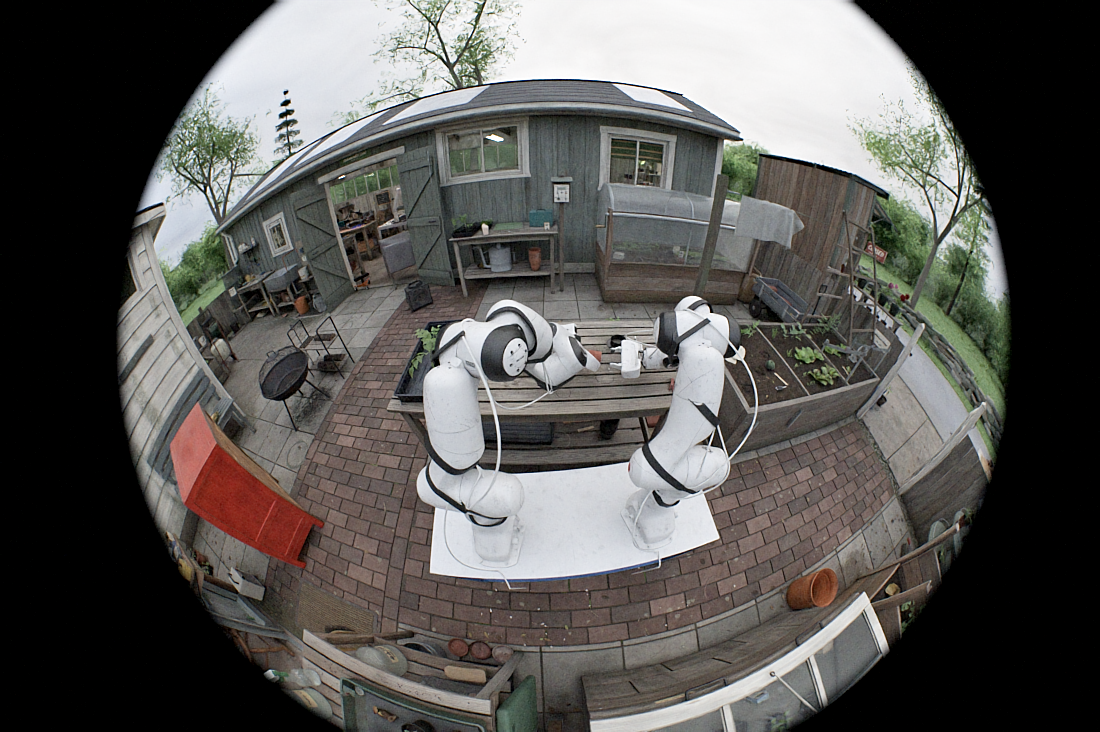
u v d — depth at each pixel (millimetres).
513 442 1446
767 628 537
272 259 3022
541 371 799
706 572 993
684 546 650
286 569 655
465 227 2984
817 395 1277
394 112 2751
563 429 1548
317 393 1947
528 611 896
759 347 1742
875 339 1418
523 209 3244
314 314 3176
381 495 1325
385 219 6038
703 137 2574
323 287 2961
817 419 1478
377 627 635
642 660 638
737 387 1391
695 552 1105
